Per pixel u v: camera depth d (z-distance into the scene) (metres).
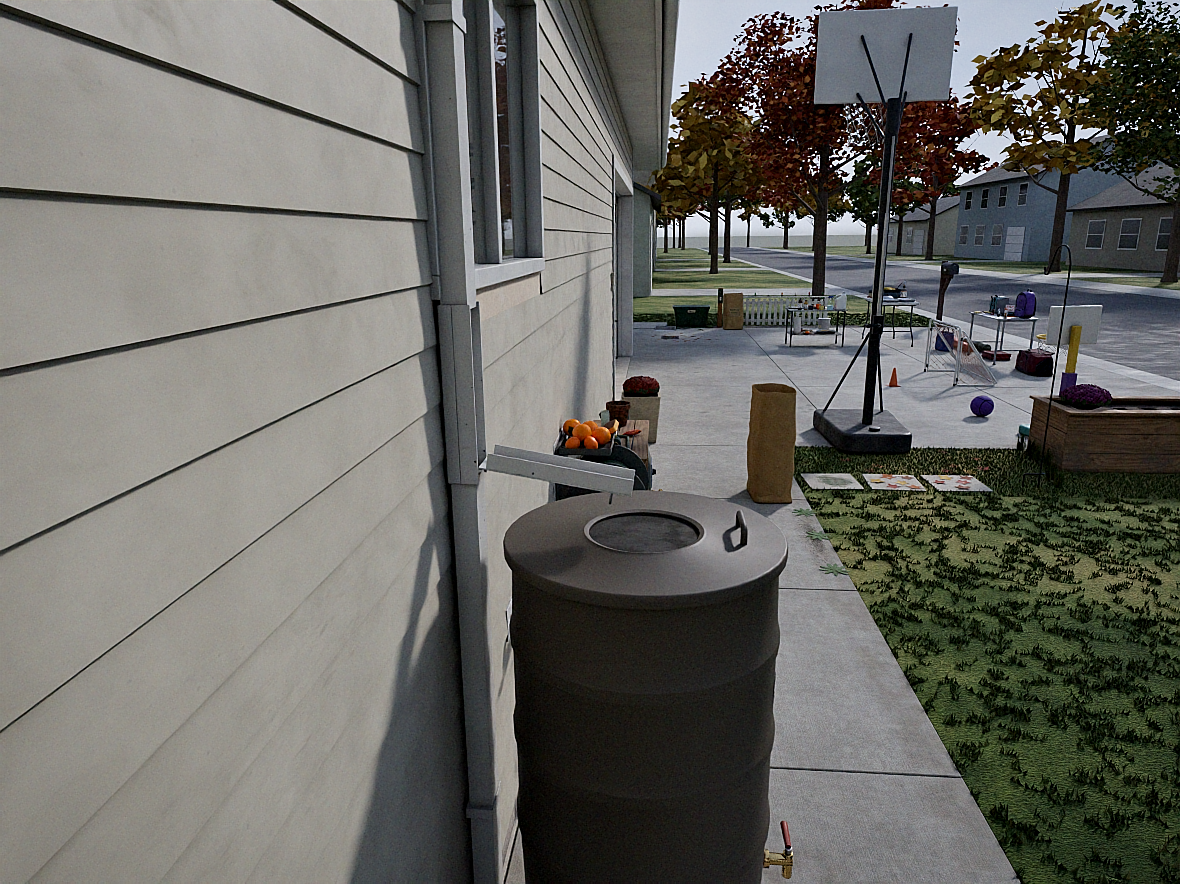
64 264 0.567
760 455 5.413
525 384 2.540
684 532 1.621
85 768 0.592
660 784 1.446
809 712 3.083
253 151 0.826
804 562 4.496
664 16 4.942
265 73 0.846
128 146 0.632
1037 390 9.317
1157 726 2.962
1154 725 2.966
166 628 0.693
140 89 0.650
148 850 0.667
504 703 2.242
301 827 0.961
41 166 0.542
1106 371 10.526
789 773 2.736
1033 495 5.600
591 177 4.886
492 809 1.770
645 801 1.448
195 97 0.727
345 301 1.081
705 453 6.778
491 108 2.022
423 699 1.456
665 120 9.251
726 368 11.129
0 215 0.515
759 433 5.383
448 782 1.632
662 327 15.892
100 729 0.609
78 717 0.588
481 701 1.711
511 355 2.297
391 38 1.241
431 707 1.500
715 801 1.484
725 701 1.441
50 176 0.549
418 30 1.361
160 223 0.678
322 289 0.993
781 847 2.406
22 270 0.530
